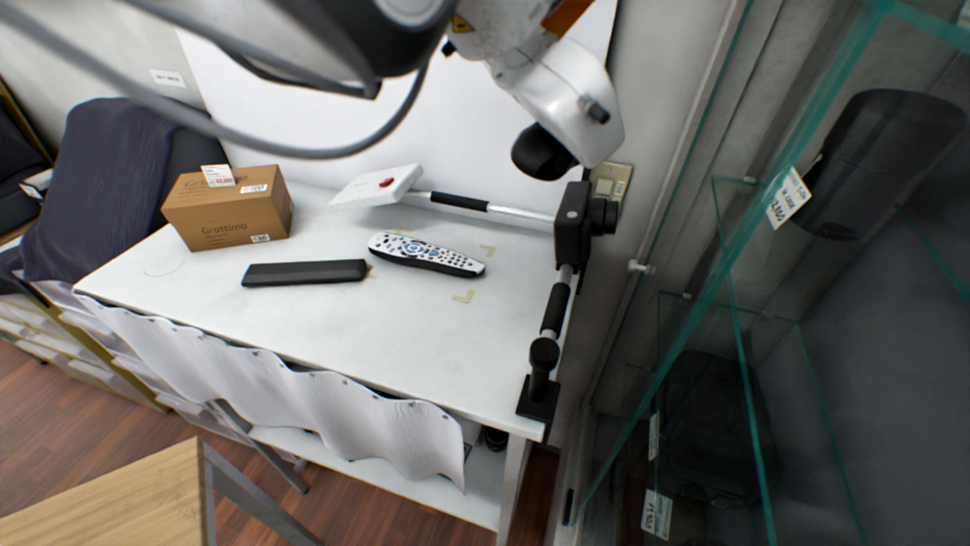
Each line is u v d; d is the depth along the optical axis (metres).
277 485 1.427
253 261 0.696
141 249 0.717
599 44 0.550
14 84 1.053
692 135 0.570
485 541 1.308
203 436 1.554
